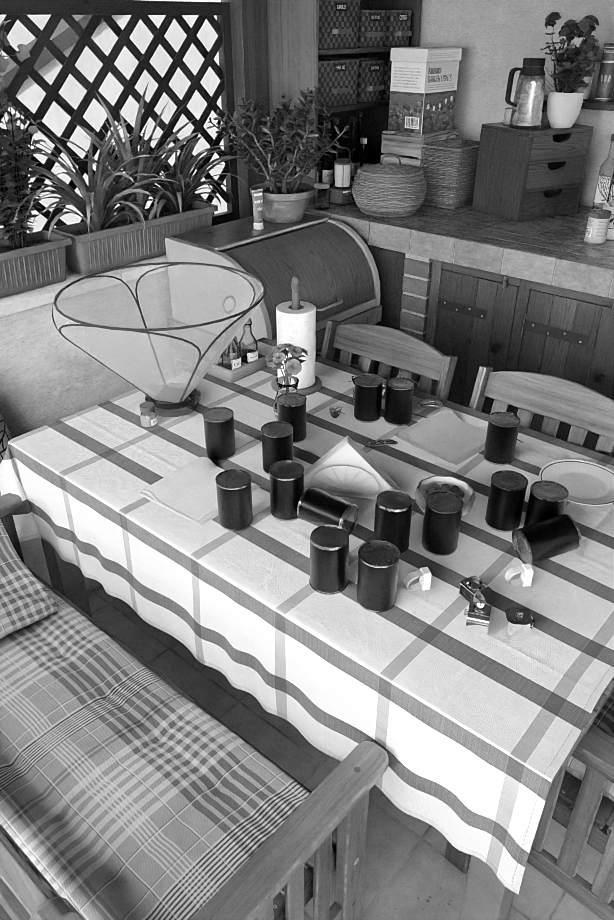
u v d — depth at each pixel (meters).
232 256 2.596
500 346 2.829
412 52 3.047
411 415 2.022
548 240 2.700
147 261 2.773
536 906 1.656
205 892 1.226
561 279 2.517
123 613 2.467
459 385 3.029
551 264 2.520
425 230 2.824
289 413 1.838
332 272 2.806
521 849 1.144
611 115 2.994
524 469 1.781
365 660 1.249
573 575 1.443
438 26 3.320
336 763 1.972
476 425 1.973
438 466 1.792
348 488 1.677
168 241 2.722
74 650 1.686
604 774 1.290
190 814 1.345
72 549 1.887
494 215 3.040
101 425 1.969
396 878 1.709
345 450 1.633
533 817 1.105
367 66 3.211
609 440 1.875
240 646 1.491
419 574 1.389
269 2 2.972
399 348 2.229
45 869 1.252
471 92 3.339
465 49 3.280
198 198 2.923
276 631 1.383
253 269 2.582
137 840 1.292
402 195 2.924
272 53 3.060
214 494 1.679
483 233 2.786
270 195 2.818
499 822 1.174
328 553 1.340
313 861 1.252
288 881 1.092
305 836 1.134
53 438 1.907
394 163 3.048
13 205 2.346
